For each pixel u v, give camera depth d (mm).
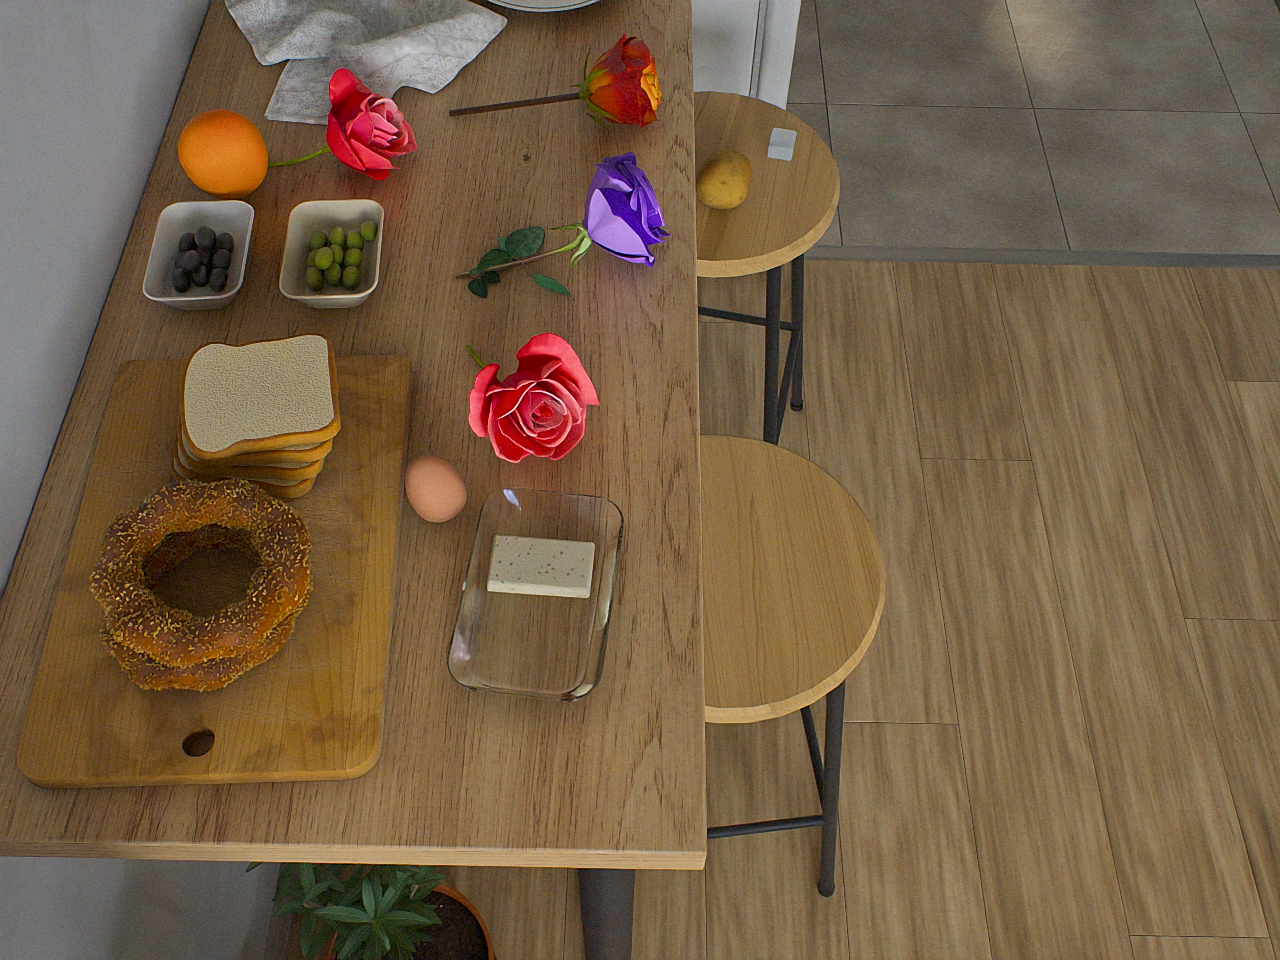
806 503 1272
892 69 2706
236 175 1088
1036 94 2664
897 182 2500
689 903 1677
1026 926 1666
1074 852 1724
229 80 1230
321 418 904
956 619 1931
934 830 1739
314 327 1046
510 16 1296
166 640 798
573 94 1178
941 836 1734
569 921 1661
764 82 1960
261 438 893
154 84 1164
